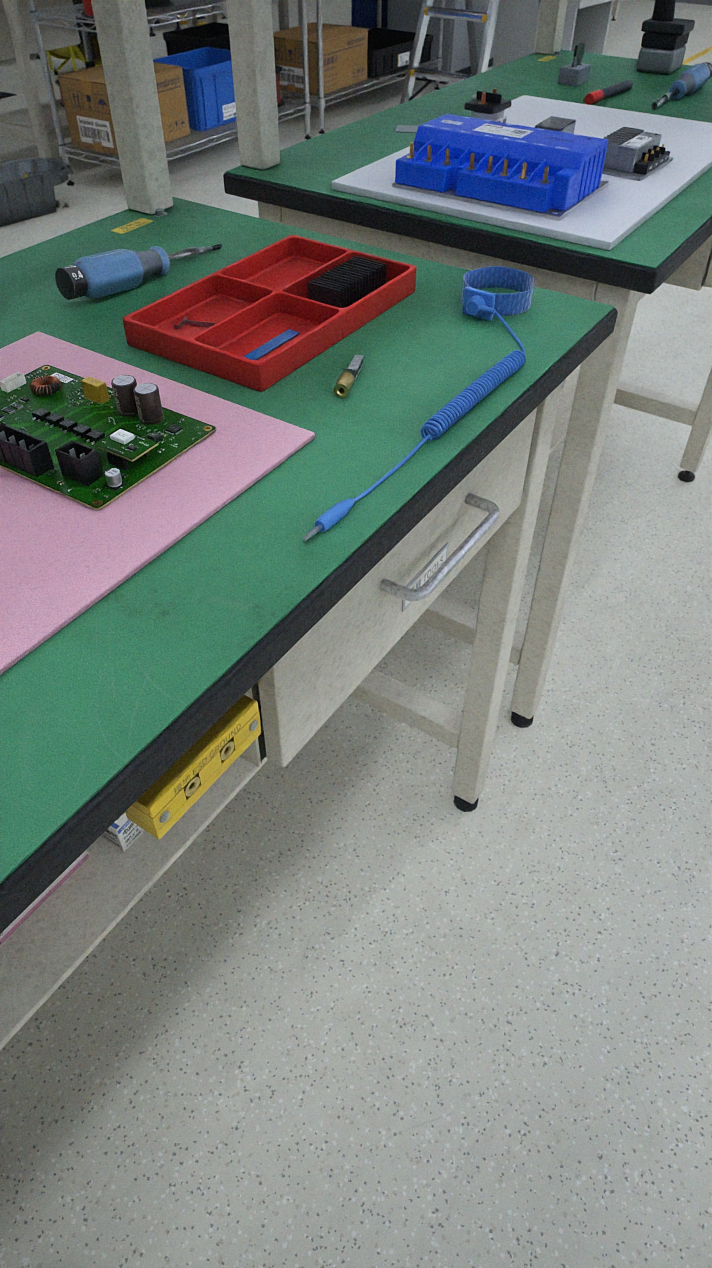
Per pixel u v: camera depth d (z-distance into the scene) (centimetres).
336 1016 108.8
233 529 53.0
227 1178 95.8
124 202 339.6
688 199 99.7
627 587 169.9
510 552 94.0
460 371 68.4
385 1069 104.2
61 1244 91.3
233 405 63.3
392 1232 92.2
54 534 51.8
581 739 141.8
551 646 130.9
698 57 552.1
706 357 243.0
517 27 464.2
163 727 41.5
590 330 74.4
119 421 61.1
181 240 89.4
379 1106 101.2
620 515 187.6
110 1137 98.7
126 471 56.4
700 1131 99.4
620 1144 98.4
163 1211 93.5
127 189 94.5
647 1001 110.3
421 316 75.9
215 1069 104.1
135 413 61.5
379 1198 94.5
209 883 122.3
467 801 128.8
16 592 47.9
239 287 76.2
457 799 131.9
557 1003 110.1
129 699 42.8
